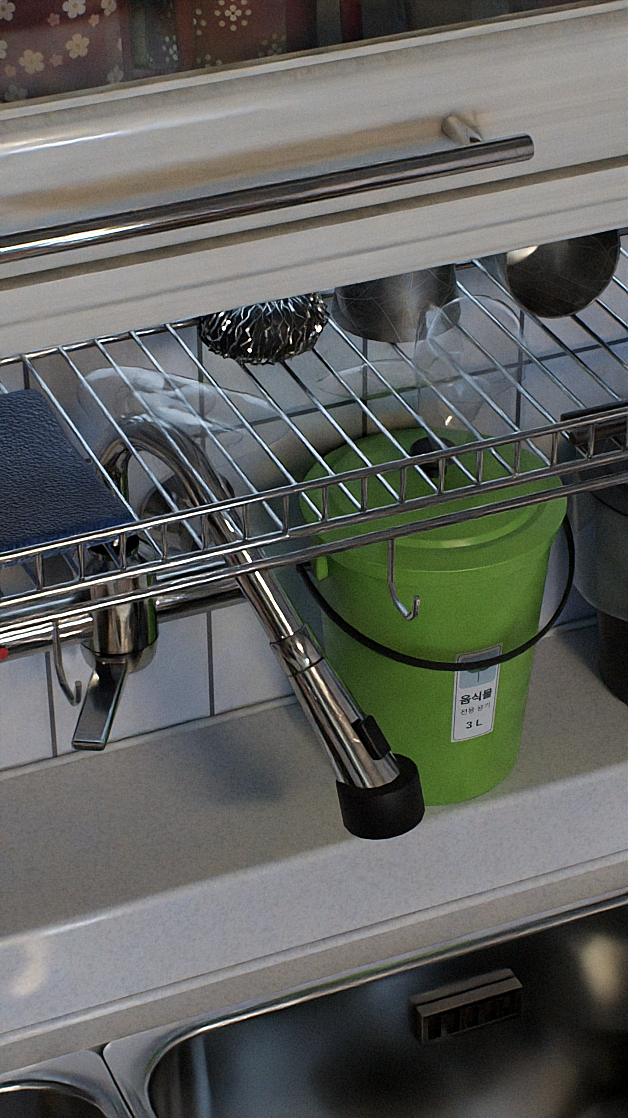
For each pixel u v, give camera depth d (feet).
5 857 5.321
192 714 5.660
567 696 5.752
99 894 5.226
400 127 3.808
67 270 3.745
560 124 3.916
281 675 5.703
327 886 5.384
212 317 4.797
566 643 5.914
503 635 5.208
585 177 3.992
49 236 3.530
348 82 3.743
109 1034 5.250
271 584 4.791
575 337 5.547
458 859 5.496
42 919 5.167
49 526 4.349
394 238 3.911
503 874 5.573
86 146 3.623
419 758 5.354
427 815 5.422
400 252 3.957
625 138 3.988
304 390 4.774
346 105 3.754
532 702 5.735
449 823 5.431
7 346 3.771
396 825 4.835
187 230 3.770
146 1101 5.090
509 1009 5.554
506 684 5.306
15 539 4.318
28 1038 5.242
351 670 5.300
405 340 4.908
